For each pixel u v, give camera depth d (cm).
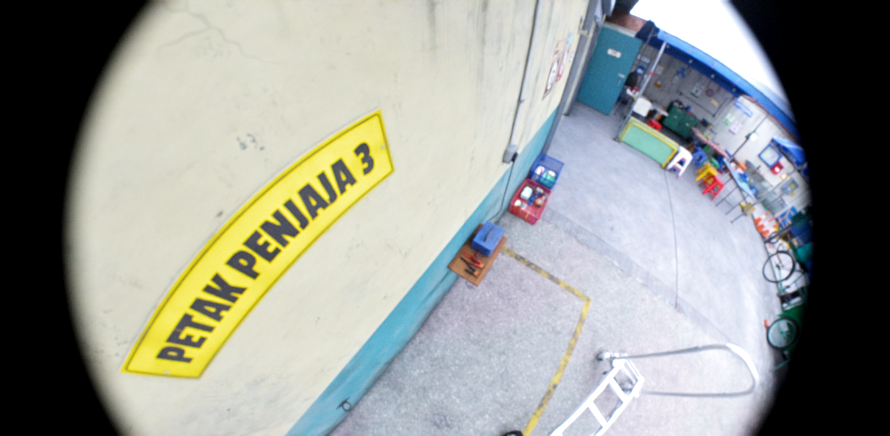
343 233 36.7
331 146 25.0
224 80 10.4
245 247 20.5
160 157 8.5
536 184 223.2
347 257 41.2
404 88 29.4
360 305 56.3
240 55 10.2
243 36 9.2
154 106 6.3
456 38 30.2
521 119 95.5
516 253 191.1
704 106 269.4
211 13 5.8
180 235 12.7
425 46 26.7
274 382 35.9
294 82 16.2
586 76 356.1
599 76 332.1
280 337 33.1
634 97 309.7
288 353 37.0
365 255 46.5
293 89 16.6
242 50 10.0
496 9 31.9
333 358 57.6
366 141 29.6
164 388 11.8
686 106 315.0
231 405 25.0
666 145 244.4
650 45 280.4
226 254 18.4
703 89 243.7
